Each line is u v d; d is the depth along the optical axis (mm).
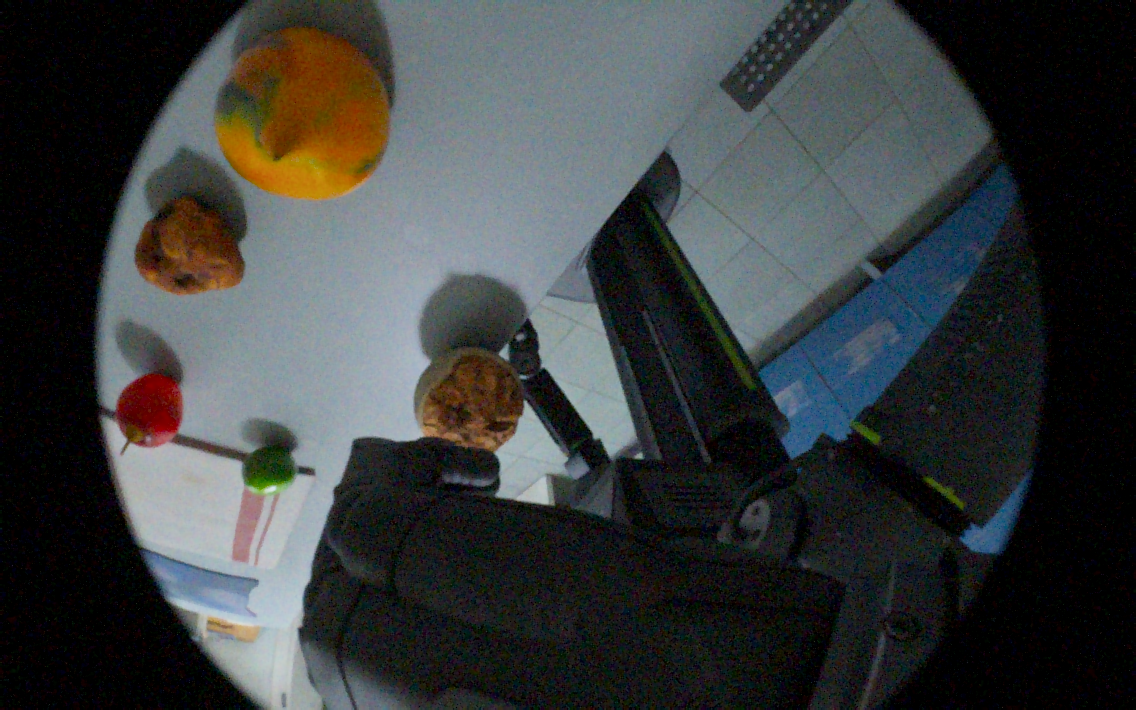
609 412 1978
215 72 160
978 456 160
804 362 1544
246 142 142
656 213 882
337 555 73
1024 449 149
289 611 766
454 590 53
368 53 172
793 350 1599
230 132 142
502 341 313
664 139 222
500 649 51
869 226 1399
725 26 184
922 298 1256
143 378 258
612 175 233
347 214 225
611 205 246
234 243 202
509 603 51
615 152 224
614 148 222
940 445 168
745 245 1392
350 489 71
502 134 209
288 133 135
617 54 189
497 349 318
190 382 293
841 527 176
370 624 56
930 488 169
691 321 611
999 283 164
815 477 223
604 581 51
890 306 1339
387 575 57
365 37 167
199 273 193
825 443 240
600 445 782
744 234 1356
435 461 106
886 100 1070
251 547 506
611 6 173
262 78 133
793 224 1353
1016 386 150
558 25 176
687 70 198
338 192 182
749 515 243
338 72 148
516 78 190
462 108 196
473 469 108
